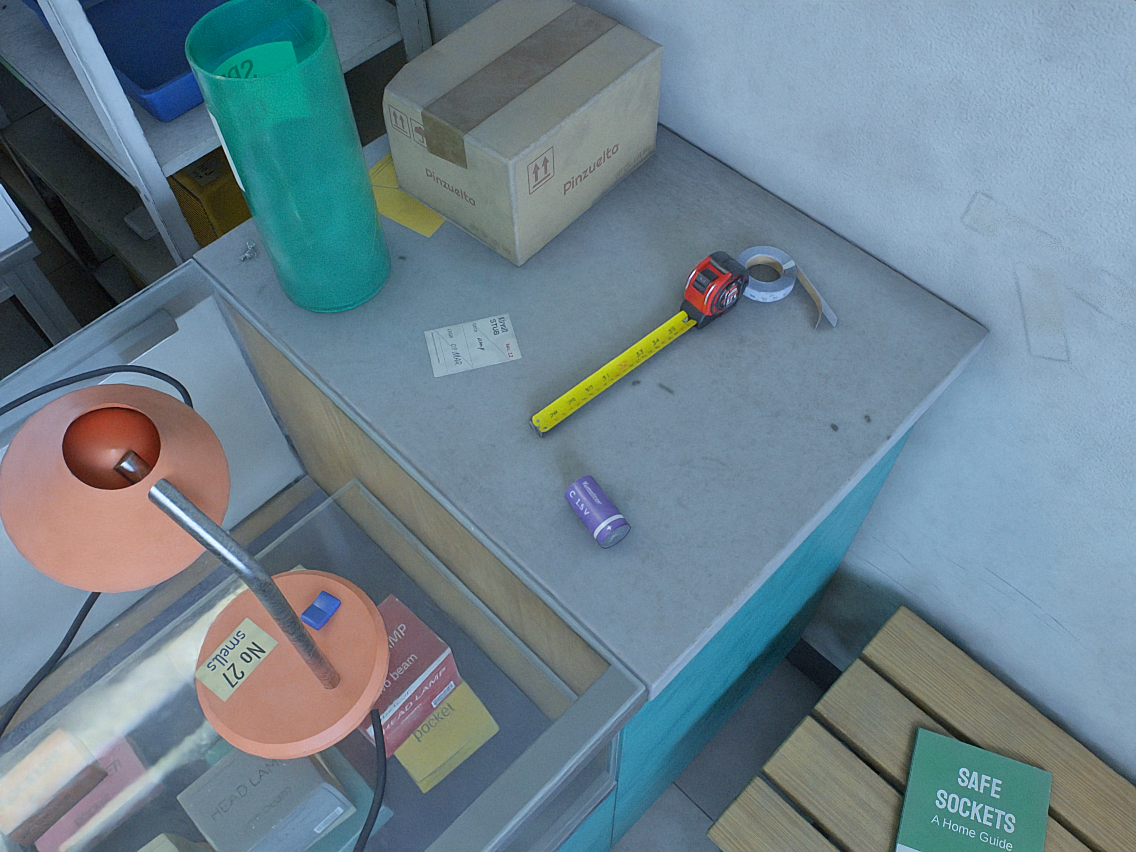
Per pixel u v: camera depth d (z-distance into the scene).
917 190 0.762
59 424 0.436
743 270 0.770
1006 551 0.965
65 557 0.442
